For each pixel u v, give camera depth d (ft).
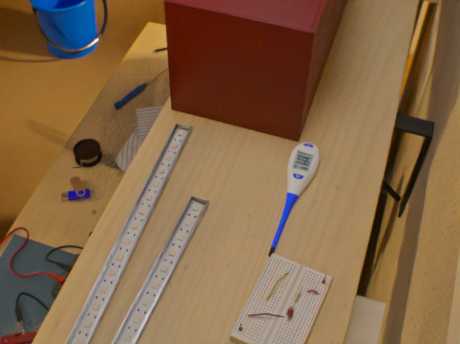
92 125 3.930
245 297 1.647
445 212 1.463
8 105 7.564
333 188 1.884
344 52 2.292
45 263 3.275
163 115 2.068
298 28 1.666
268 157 1.958
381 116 2.082
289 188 1.842
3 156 7.034
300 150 1.920
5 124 7.357
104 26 8.113
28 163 6.972
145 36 4.504
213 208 1.830
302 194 1.868
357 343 2.105
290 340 1.537
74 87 7.774
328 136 2.019
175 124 2.011
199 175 1.908
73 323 1.588
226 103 1.974
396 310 1.855
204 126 2.039
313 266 1.710
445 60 2.318
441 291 1.245
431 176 1.897
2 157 7.024
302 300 1.609
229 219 1.806
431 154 2.041
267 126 1.992
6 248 3.328
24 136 7.235
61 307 1.616
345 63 2.252
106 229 1.777
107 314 1.607
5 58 8.135
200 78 1.928
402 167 3.110
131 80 4.200
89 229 3.429
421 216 1.885
